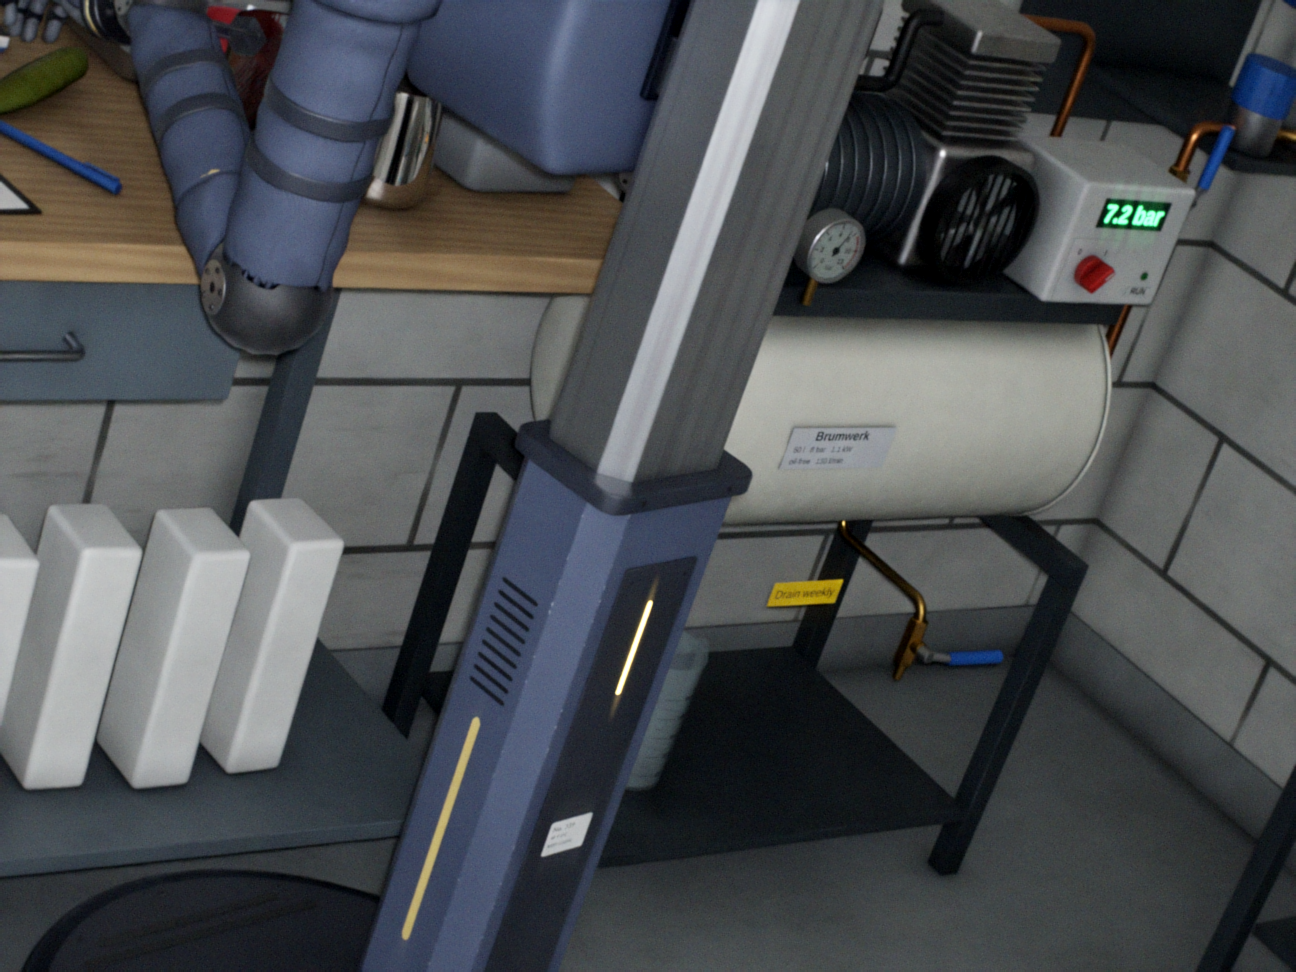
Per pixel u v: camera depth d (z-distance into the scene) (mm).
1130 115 3757
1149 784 4023
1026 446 3316
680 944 3305
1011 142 3196
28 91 2484
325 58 1968
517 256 2559
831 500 3199
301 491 3322
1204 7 3728
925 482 3258
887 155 3075
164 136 2180
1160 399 4104
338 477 3343
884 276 3130
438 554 3362
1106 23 3639
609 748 2243
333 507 3363
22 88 2479
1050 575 3465
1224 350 4009
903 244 3149
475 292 3312
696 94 2002
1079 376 3342
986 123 3153
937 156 3105
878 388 3144
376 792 2934
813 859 3565
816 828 3430
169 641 2728
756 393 3037
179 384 2458
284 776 2907
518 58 2005
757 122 1993
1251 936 3726
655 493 2109
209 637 2746
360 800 2911
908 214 3131
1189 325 4058
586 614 2137
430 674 3471
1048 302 3252
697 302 2052
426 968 2273
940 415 3210
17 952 2908
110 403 3103
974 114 3129
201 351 2453
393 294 3246
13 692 2747
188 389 2467
